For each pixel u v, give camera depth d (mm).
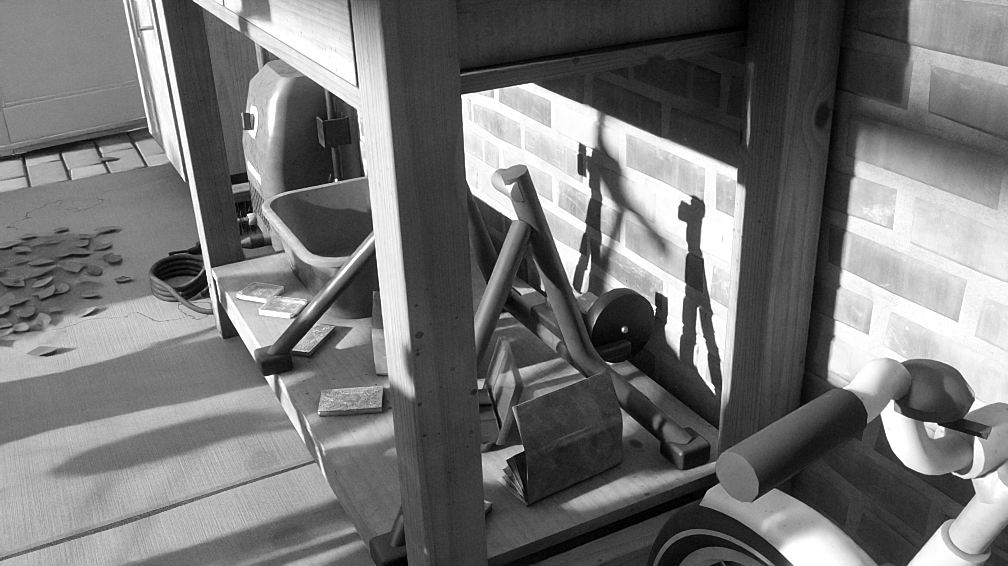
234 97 2534
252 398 1787
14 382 1871
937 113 935
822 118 1030
